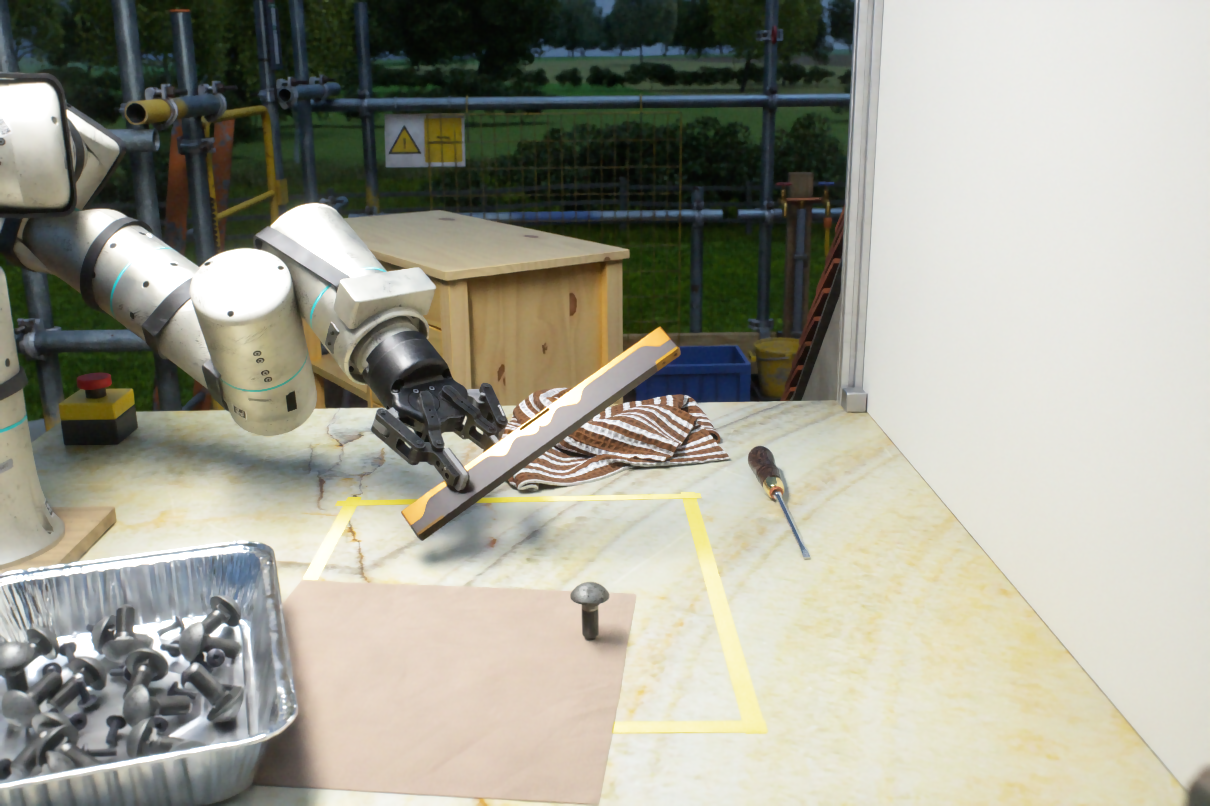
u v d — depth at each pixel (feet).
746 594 3.383
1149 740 2.614
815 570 3.537
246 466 4.498
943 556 3.628
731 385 14.109
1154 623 2.582
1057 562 3.101
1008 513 3.448
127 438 4.849
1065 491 3.043
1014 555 3.406
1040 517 3.210
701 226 14.919
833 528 3.851
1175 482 2.482
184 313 4.188
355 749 2.634
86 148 4.450
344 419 5.078
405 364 3.717
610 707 2.795
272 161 12.156
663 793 2.470
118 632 2.998
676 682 2.910
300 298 3.938
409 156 14.522
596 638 3.128
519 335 7.259
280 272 3.885
